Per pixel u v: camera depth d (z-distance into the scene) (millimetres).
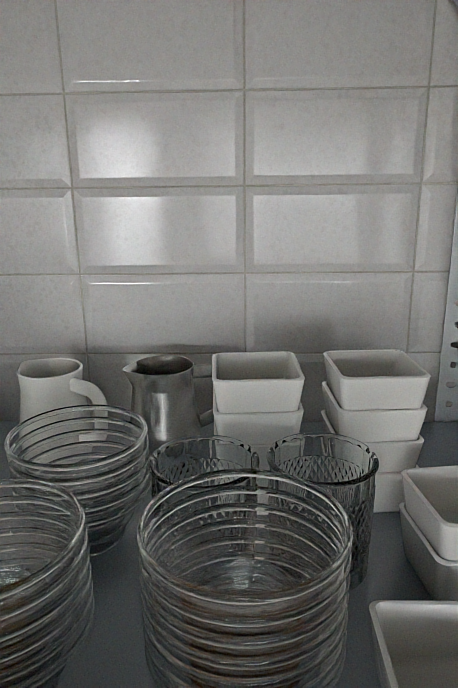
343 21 604
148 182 660
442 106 625
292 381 472
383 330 701
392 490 507
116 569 451
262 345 712
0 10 611
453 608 350
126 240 679
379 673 339
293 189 657
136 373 593
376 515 516
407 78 619
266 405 481
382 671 323
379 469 501
